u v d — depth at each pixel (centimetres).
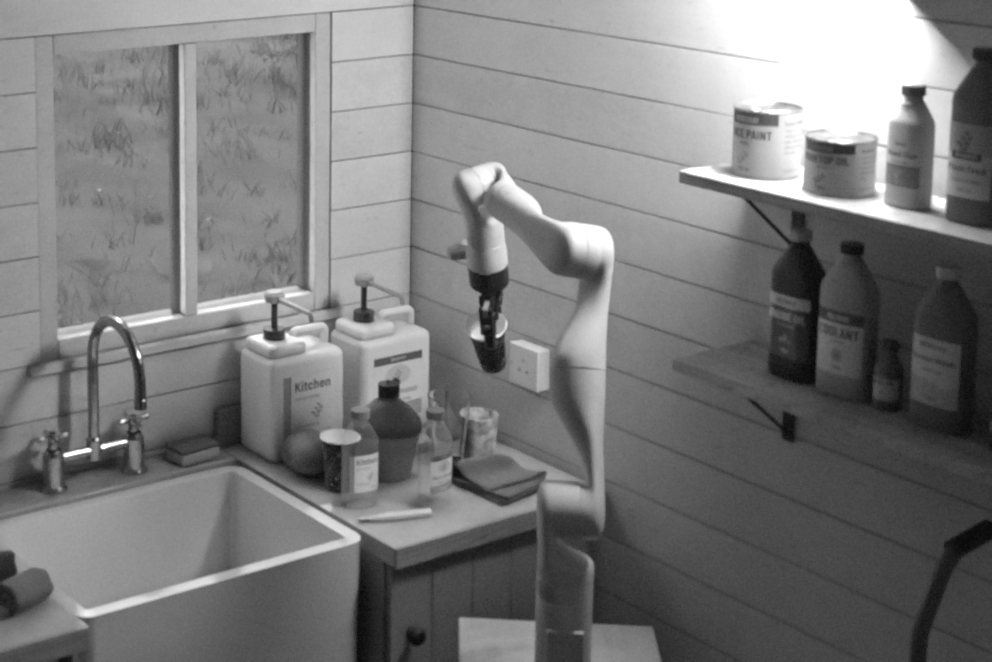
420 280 398.3
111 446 356.0
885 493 296.6
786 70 306.8
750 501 321.7
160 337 367.4
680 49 327.0
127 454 358.5
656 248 336.2
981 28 274.3
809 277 291.0
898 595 296.1
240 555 363.3
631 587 349.5
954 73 279.0
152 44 357.6
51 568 343.0
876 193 284.9
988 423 275.7
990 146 260.3
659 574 342.7
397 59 391.5
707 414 328.8
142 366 335.7
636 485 346.0
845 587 305.5
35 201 347.2
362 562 335.0
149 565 355.2
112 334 361.0
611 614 354.9
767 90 310.7
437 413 341.5
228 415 376.6
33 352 351.2
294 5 374.8
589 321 294.5
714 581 330.8
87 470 361.3
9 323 347.5
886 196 276.9
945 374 269.8
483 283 331.3
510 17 365.6
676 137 329.6
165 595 307.1
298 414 367.8
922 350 272.8
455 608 337.7
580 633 288.8
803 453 310.6
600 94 345.4
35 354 351.5
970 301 280.0
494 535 338.5
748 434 320.8
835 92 298.5
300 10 375.8
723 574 328.7
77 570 346.2
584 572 288.2
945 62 280.2
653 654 301.5
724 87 318.9
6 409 349.5
